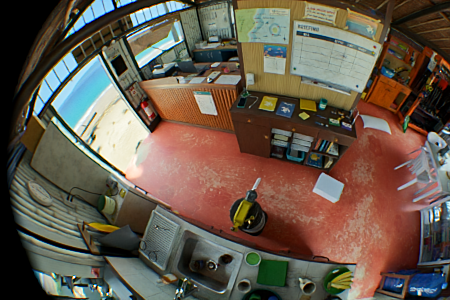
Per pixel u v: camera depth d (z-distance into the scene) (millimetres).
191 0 1826
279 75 1318
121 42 1074
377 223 1483
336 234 1491
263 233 1561
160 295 415
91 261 246
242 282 649
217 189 1859
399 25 1187
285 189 1839
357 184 1813
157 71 1713
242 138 1778
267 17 833
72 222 326
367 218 1544
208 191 1845
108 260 371
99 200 734
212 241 787
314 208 1689
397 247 1228
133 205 1043
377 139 2231
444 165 1077
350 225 1528
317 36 862
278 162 2047
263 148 1833
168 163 2085
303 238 1505
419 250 1071
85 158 725
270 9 764
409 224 1360
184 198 1789
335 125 1258
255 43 1078
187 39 2438
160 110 2334
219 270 807
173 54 2267
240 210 1019
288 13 764
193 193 1829
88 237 368
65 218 272
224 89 1591
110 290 769
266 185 1876
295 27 853
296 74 1238
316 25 783
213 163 2066
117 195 938
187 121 2412
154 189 1848
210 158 2112
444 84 1137
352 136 1200
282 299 584
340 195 1752
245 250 762
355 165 1974
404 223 1391
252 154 2043
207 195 1816
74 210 443
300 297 582
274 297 578
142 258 667
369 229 1460
